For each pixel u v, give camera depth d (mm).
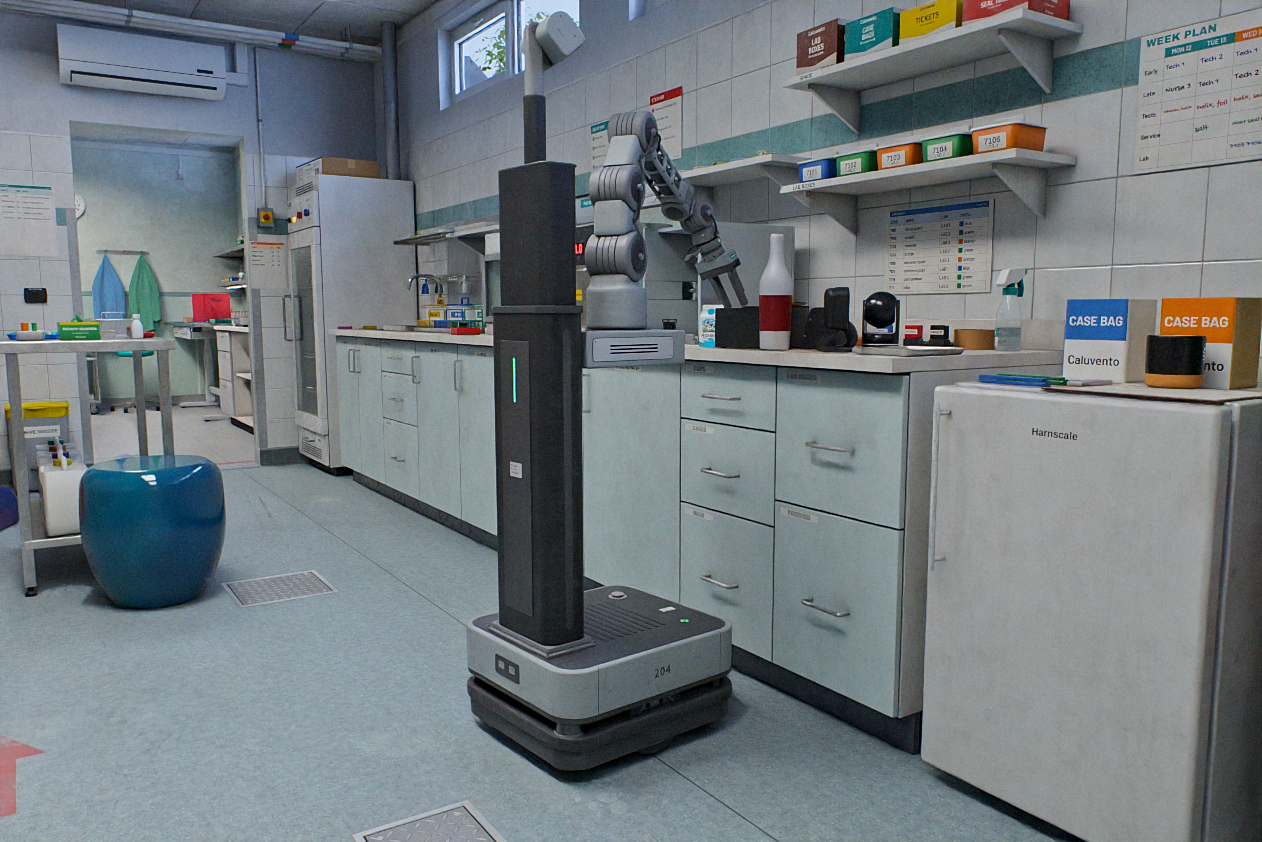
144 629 2987
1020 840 1784
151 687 2524
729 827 1832
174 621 3063
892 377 2012
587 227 3448
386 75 5740
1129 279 2153
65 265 5483
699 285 2765
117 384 9883
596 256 2161
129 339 3483
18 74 5270
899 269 2700
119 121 5559
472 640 2224
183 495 3132
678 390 2668
